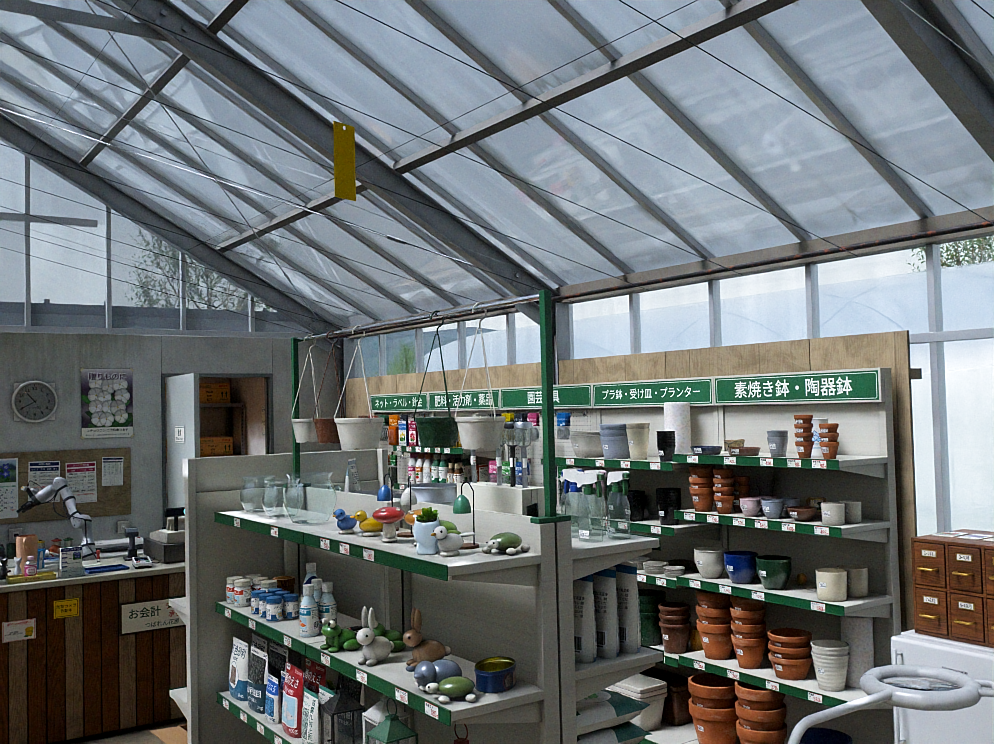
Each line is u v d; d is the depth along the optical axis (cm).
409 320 327.7
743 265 445.0
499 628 290.4
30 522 692.3
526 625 279.1
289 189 624.1
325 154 508.2
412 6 402.6
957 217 380.4
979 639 323.4
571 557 265.1
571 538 265.4
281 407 802.9
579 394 547.7
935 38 296.7
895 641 339.4
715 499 429.0
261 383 1012.6
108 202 727.2
